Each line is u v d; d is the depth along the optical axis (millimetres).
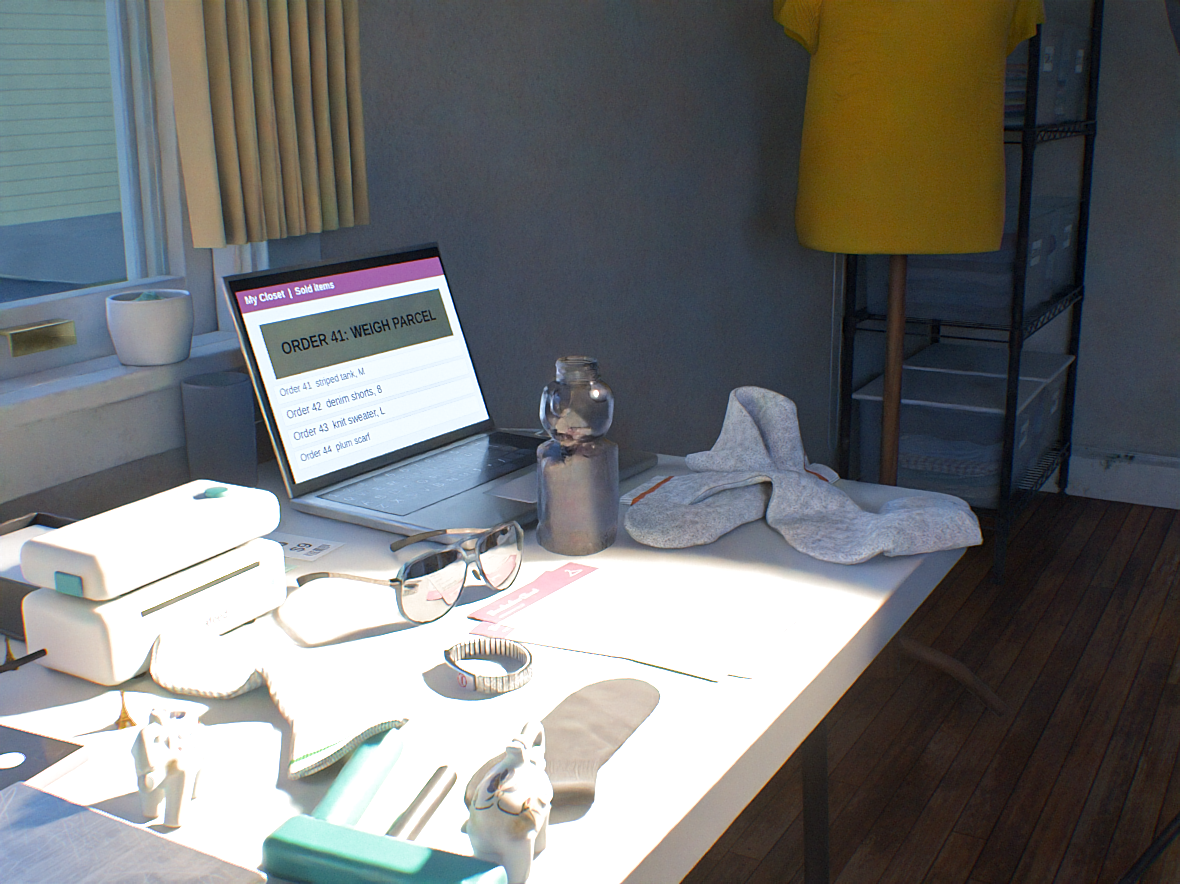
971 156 2169
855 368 3357
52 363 1318
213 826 738
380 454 1380
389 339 1425
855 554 1120
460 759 811
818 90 2187
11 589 969
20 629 974
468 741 834
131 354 1309
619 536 1206
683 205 2395
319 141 1427
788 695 891
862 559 1117
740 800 827
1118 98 3488
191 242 1458
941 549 1152
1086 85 3520
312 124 1402
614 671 931
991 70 2145
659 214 2318
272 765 805
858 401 3410
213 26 1277
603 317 2187
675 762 805
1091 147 3507
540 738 728
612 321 2216
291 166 1384
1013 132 3642
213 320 1502
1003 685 2592
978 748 2348
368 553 1169
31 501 1255
